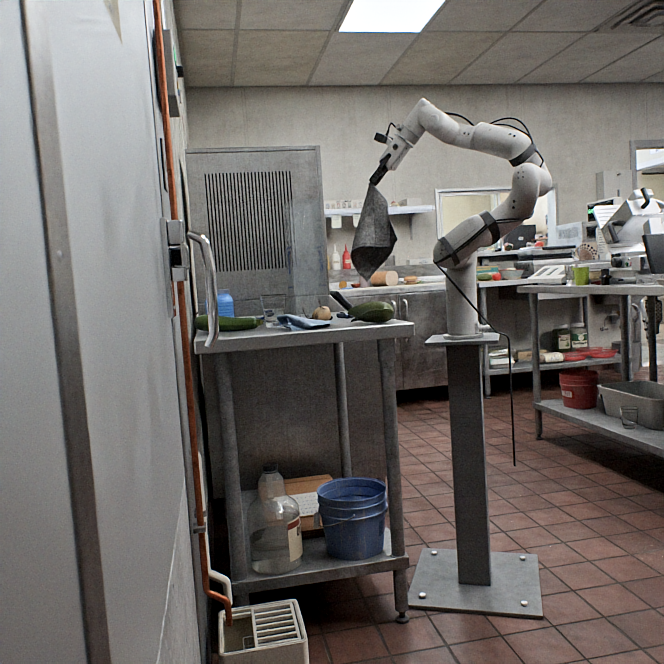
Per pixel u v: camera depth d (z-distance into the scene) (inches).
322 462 103.88
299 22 152.59
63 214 15.40
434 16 152.57
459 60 188.07
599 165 224.80
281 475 102.71
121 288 24.92
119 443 21.51
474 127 78.20
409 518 102.74
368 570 70.57
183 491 48.62
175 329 55.59
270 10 144.80
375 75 196.78
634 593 75.29
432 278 197.43
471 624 70.97
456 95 213.11
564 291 124.14
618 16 161.45
